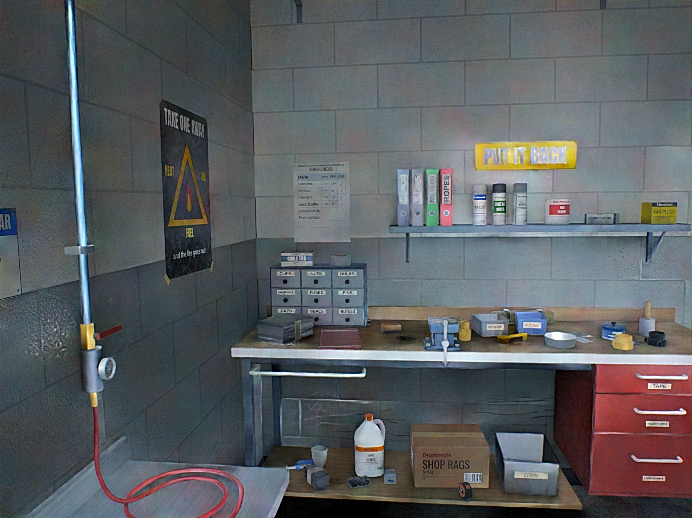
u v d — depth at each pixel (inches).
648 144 101.63
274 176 110.89
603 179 103.26
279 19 107.54
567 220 98.71
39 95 44.93
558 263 105.87
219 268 89.98
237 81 99.81
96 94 53.49
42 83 45.38
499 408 110.18
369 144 107.94
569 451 97.65
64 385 48.34
